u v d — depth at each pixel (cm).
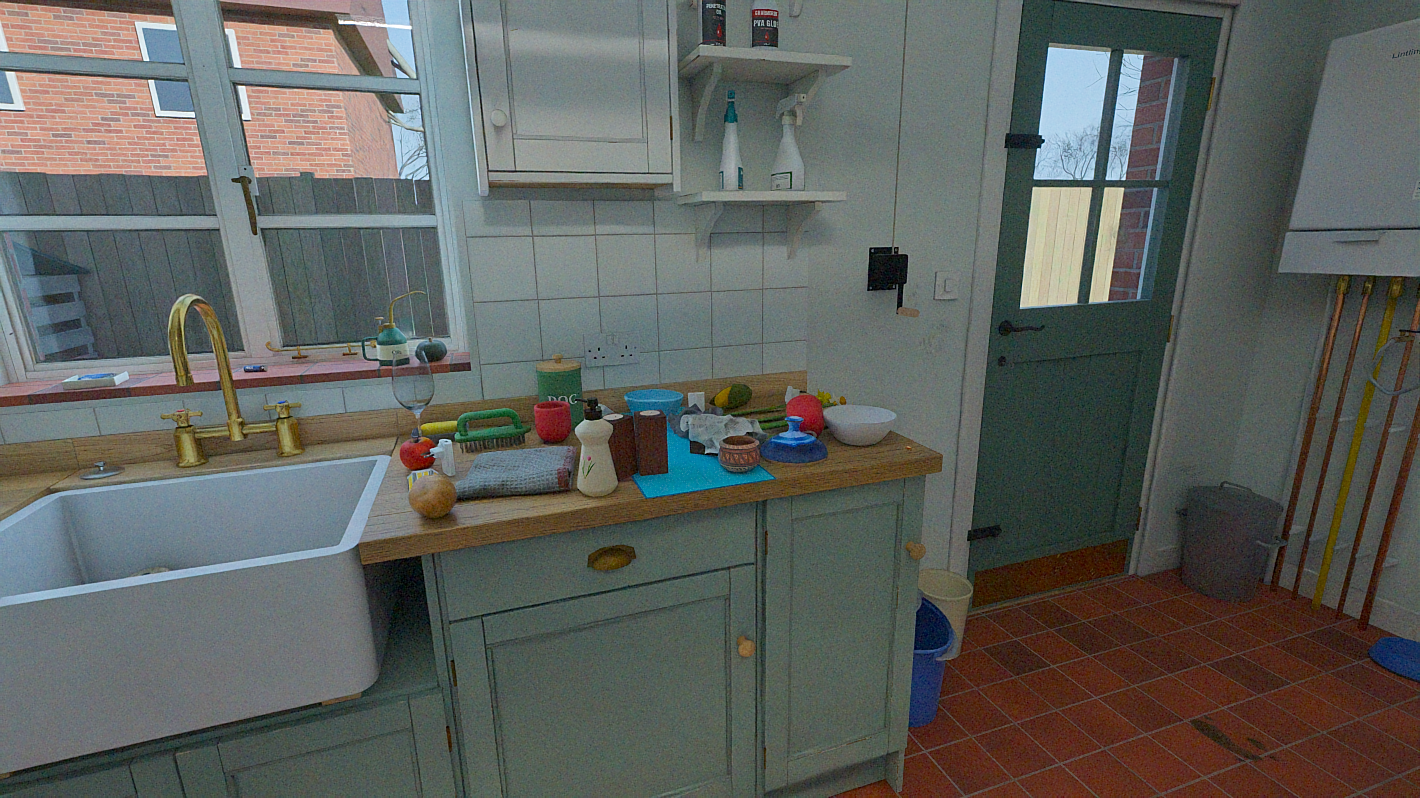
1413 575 214.4
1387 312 207.2
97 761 99.1
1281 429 244.8
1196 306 232.1
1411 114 182.6
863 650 143.8
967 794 159.4
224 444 141.8
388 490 119.1
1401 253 187.0
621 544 117.3
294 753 106.5
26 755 90.8
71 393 132.3
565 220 155.3
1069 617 231.1
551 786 125.3
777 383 183.3
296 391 145.1
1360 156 193.4
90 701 91.7
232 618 95.0
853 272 185.2
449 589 108.7
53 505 120.9
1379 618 222.4
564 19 131.6
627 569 118.8
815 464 127.7
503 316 155.7
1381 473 219.1
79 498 124.0
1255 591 246.0
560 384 149.7
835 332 187.9
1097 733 178.0
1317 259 205.2
